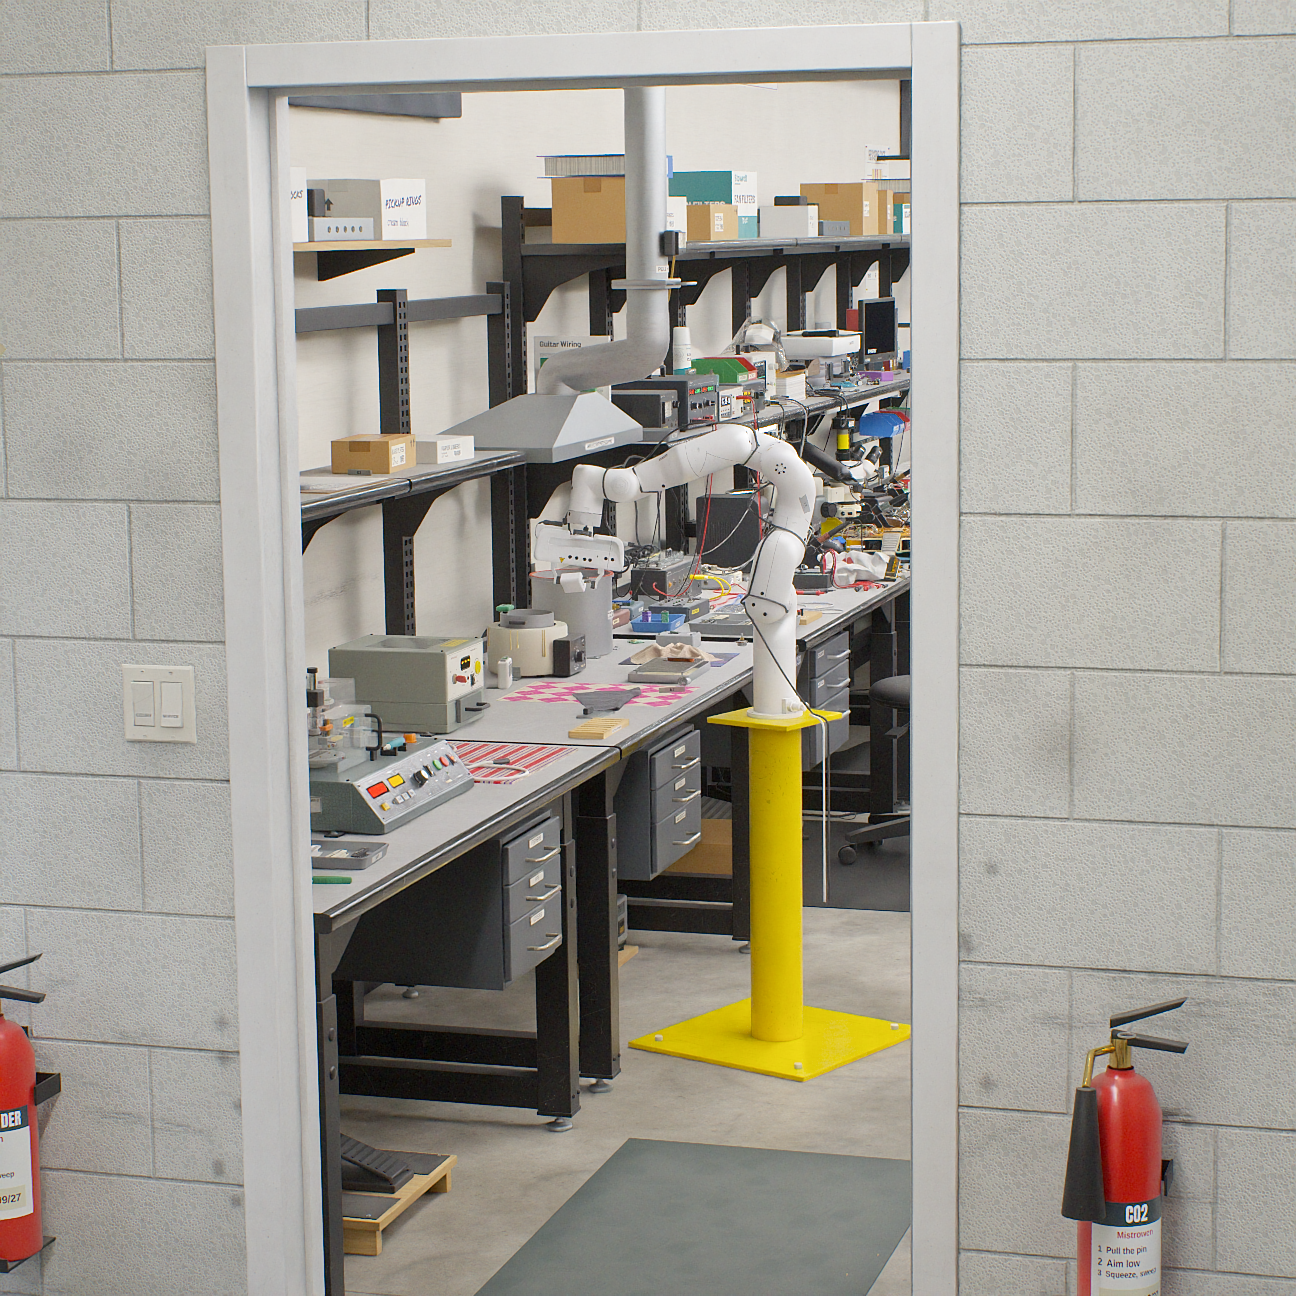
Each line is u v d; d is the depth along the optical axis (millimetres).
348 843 5054
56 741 4429
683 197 8090
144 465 4322
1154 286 3862
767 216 9533
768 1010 6634
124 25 4232
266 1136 4407
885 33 3905
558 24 4046
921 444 3970
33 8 4270
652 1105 6214
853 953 7482
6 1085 4397
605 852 6219
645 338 7037
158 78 4229
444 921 5539
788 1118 6111
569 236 7667
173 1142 4469
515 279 7672
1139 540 3915
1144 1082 3933
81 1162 4520
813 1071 6404
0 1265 4408
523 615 7115
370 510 7088
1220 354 3850
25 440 4373
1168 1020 3996
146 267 4276
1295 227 3800
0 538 4408
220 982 4407
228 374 4250
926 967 4072
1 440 4384
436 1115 6165
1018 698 3993
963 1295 4137
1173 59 3814
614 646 7502
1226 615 3896
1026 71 3871
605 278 8362
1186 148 3825
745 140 10312
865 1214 5502
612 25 4024
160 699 4362
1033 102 3874
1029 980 4044
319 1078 4775
